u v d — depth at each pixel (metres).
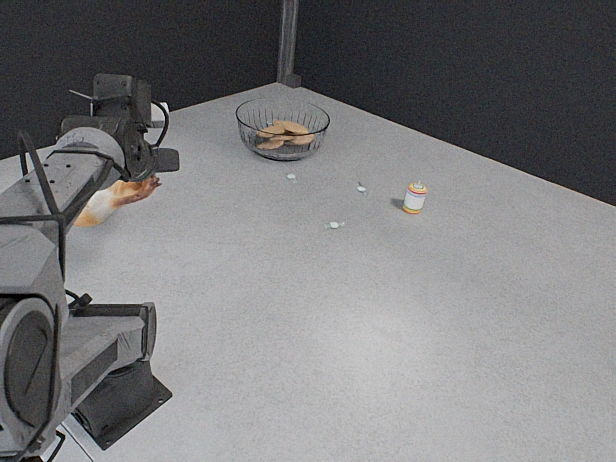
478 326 0.717
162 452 0.507
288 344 0.648
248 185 0.984
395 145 1.234
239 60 1.365
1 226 0.244
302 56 1.476
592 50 0.988
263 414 0.557
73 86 1.008
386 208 0.970
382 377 0.620
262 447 0.523
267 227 0.868
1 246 0.230
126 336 0.421
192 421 0.539
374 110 1.392
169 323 0.655
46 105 0.980
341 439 0.542
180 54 1.191
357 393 0.595
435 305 0.745
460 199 1.035
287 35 1.430
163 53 1.150
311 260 0.803
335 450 0.530
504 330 0.717
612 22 0.947
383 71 1.319
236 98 1.383
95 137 0.383
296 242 0.840
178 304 0.686
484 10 1.087
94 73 1.032
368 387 0.604
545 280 0.830
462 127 1.241
